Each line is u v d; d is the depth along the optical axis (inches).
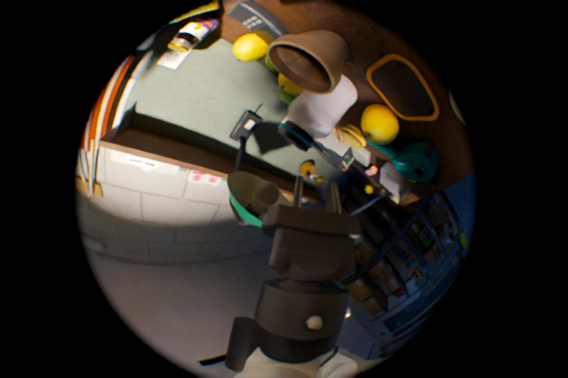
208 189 22.57
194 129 13.46
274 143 22.50
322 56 2.83
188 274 32.86
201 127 13.86
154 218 18.19
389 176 15.88
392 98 4.03
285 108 18.30
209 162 14.23
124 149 5.17
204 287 32.99
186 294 25.97
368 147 15.17
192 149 13.76
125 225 13.12
